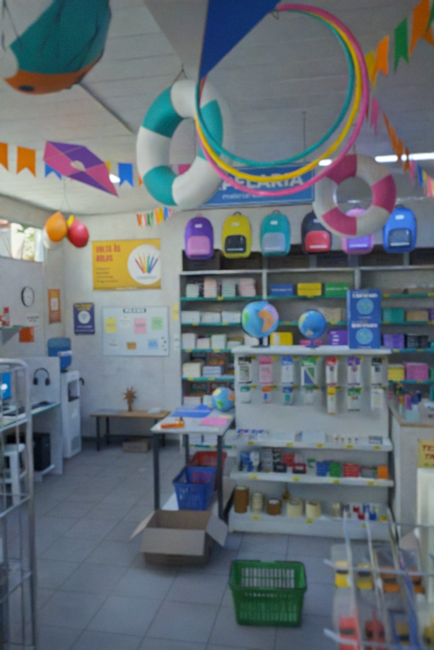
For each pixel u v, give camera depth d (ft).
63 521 13.878
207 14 4.195
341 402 13.661
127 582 10.785
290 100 9.687
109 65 8.169
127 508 14.703
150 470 18.039
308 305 19.941
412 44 5.905
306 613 9.624
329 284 18.563
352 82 5.394
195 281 20.676
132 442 20.270
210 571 11.181
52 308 20.920
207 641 8.866
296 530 12.851
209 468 14.407
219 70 8.398
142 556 11.889
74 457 19.709
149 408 21.391
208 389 20.841
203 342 19.572
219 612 9.693
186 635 9.034
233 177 10.598
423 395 19.297
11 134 11.383
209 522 11.831
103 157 13.255
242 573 11.080
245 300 20.392
